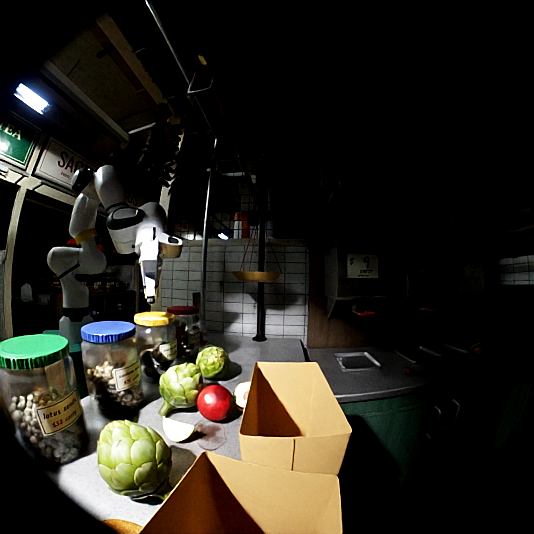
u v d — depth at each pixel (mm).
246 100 1306
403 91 1296
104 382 223
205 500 67
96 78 1061
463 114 722
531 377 250
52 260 438
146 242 341
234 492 73
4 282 951
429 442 358
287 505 65
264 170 863
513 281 566
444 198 1134
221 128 993
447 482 303
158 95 696
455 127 839
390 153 1252
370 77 1333
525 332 380
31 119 1069
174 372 294
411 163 1313
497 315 510
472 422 338
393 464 362
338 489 54
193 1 422
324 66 1315
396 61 1048
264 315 846
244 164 422
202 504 63
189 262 900
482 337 546
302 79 1516
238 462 76
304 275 846
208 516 63
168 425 216
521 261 515
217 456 80
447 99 808
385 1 504
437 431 361
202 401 267
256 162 609
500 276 661
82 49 662
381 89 1450
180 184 679
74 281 509
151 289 361
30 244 1959
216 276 881
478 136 668
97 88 1192
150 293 355
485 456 295
